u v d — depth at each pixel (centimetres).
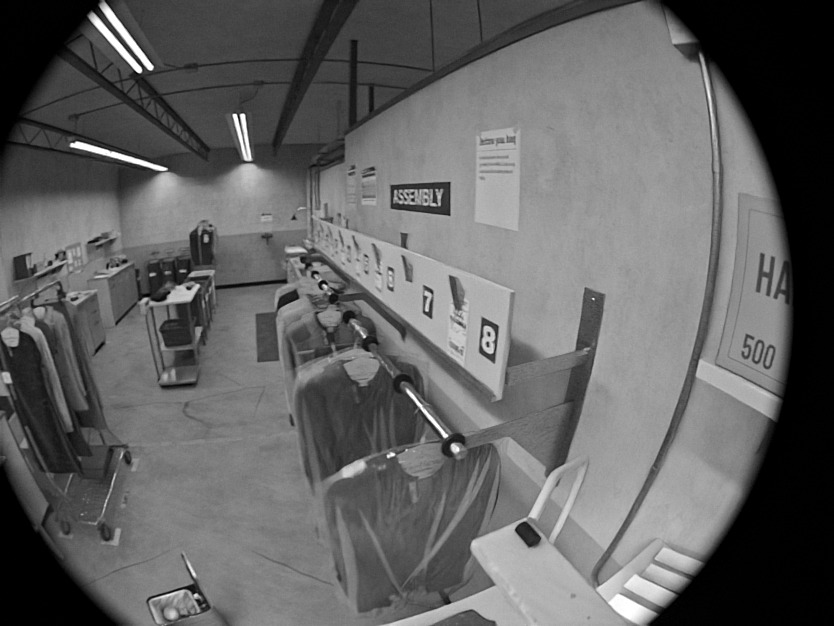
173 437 286.0
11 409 256.0
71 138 254.5
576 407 75.5
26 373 130.0
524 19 170.5
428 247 145.7
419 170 145.2
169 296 414.9
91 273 532.7
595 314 69.2
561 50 62.8
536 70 72.7
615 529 59.8
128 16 89.4
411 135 148.1
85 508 175.2
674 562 37.9
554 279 81.6
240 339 521.3
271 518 212.5
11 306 124.2
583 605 29.4
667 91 41.2
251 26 184.5
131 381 375.4
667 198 48.3
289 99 384.6
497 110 91.5
